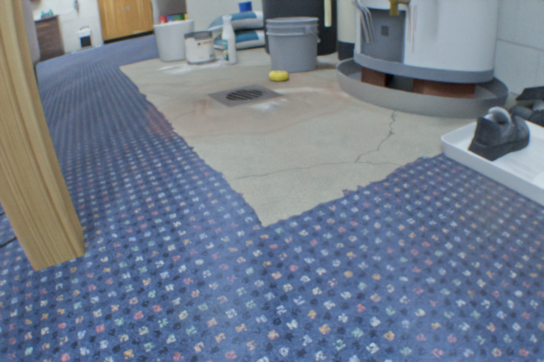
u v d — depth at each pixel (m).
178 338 0.337
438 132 0.792
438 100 0.855
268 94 1.129
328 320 0.351
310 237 0.478
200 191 0.603
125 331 0.342
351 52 1.524
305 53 1.368
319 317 0.356
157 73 1.618
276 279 0.412
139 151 0.775
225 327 0.350
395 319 0.341
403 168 0.636
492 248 0.416
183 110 1.036
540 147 0.677
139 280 0.415
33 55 1.595
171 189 0.615
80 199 0.598
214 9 2.235
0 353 0.292
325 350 0.317
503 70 1.142
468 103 0.844
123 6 3.640
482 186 0.558
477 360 0.275
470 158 0.609
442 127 0.820
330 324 0.346
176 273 0.427
